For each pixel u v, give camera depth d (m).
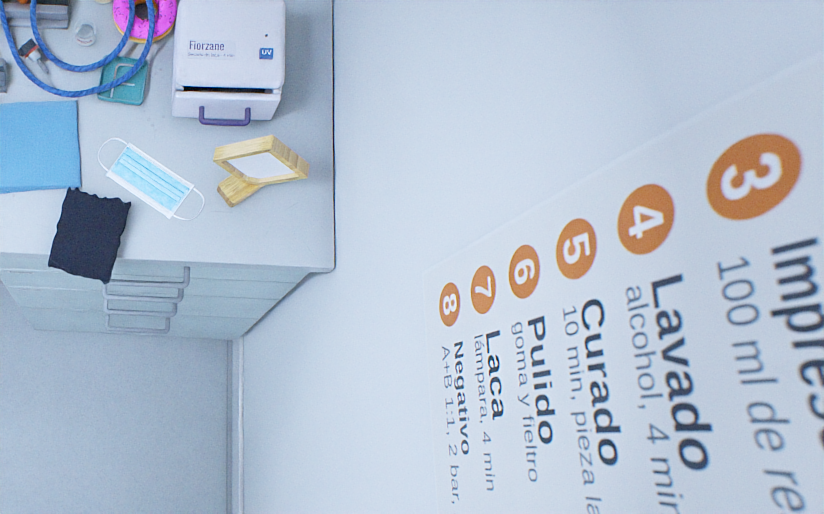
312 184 1.095
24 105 1.117
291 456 1.290
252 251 1.071
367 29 0.994
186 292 1.341
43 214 1.089
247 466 1.714
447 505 0.674
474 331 0.636
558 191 0.538
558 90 0.547
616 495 0.458
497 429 0.593
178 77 1.036
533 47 0.584
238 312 1.496
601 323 0.475
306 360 1.212
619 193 0.466
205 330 1.728
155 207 1.089
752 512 0.378
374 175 0.927
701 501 0.402
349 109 1.050
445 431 0.683
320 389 1.122
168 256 1.071
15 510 1.850
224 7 1.055
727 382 0.388
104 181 1.101
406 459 0.786
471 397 0.637
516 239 0.578
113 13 1.143
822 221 0.353
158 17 1.126
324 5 1.166
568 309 0.509
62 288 1.365
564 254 0.516
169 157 1.109
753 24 0.403
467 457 0.640
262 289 1.285
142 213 1.088
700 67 0.426
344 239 1.036
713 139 0.405
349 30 1.076
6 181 1.097
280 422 1.385
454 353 0.671
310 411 1.175
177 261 1.073
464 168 0.685
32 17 1.133
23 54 1.145
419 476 0.752
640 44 0.471
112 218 1.065
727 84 0.410
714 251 0.398
